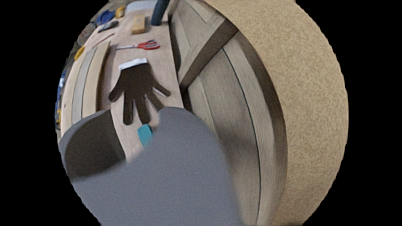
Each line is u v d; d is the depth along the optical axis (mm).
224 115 224
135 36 243
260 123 146
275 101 114
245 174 188
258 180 153
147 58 265
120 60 208
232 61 167
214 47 172
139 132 169
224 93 209
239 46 140
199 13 191
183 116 51
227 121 219
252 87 146
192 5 200
